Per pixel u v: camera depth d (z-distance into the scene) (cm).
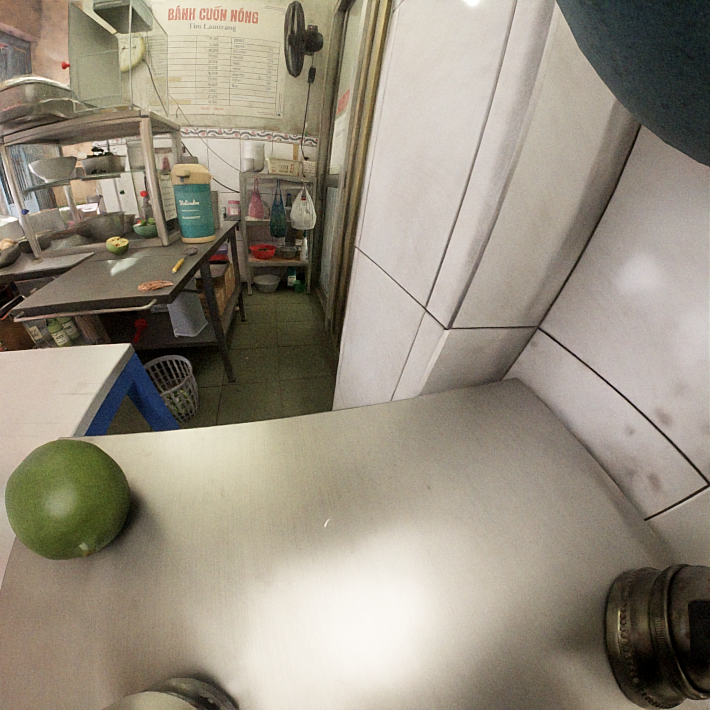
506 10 8.5
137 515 10.5
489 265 18.5
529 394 25.6
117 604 6.8
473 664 7.3
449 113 16.9
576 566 11.0
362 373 46.6
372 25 55.7
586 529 13.1
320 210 176.5
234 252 125.8
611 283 18.5
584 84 9.4
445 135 18.1
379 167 31.4
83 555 6.2
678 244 12.1
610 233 17.6
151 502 11.4
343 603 9.6
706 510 9.5
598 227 18.6
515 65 10.0
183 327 90.2
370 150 33.6
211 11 74.0
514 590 10.3
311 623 8.6
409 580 10.8
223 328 103.0
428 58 17.2
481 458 17.9
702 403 11.2
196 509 11.8
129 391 27.0
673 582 6.2
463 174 17.2
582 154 13.3
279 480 14.4
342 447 17.2
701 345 11.4
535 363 28.2
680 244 11.9
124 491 9.4
